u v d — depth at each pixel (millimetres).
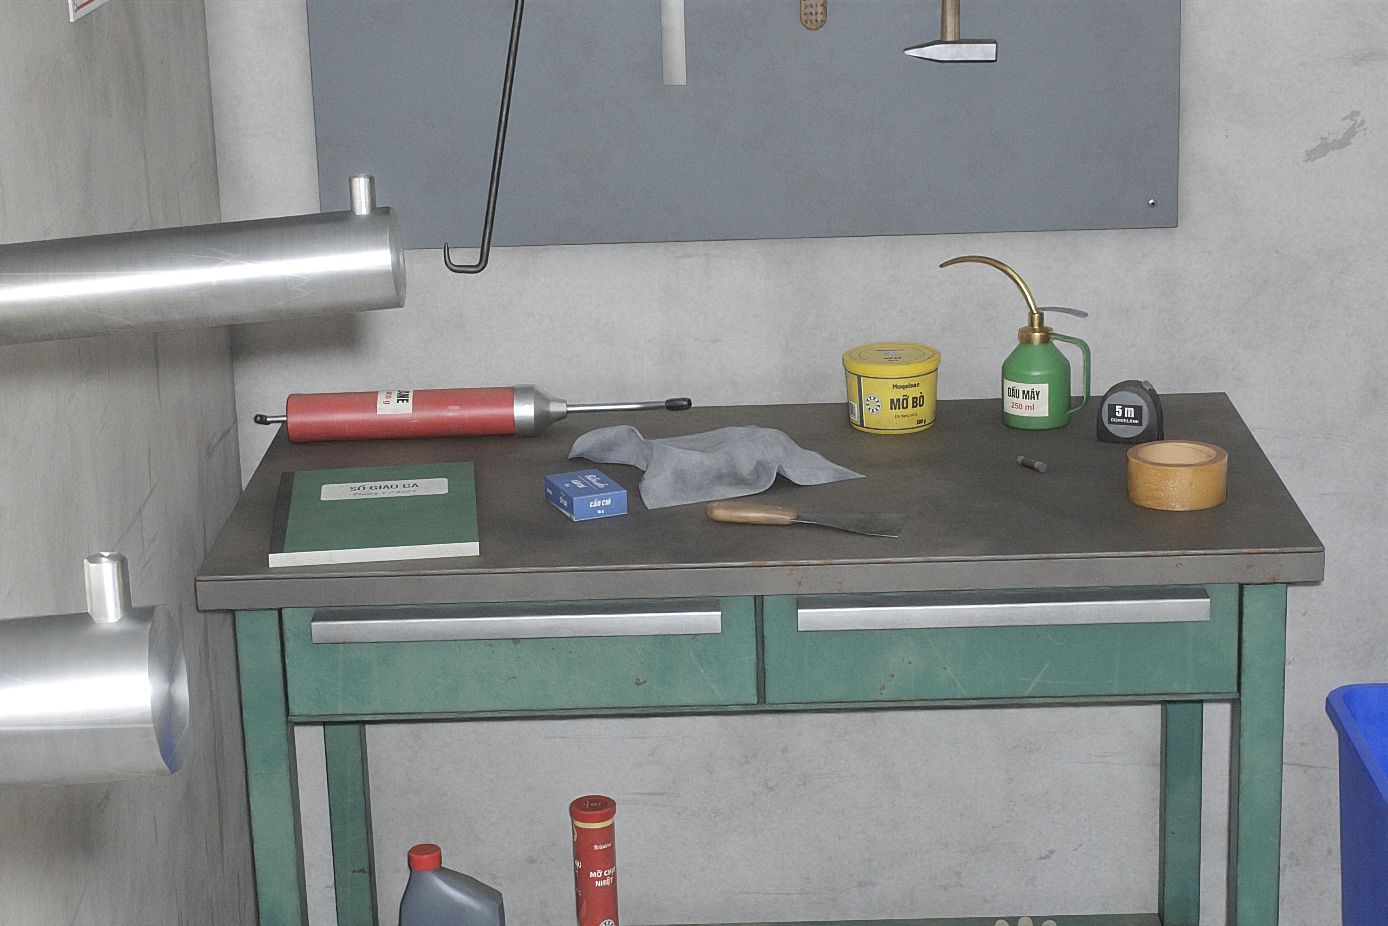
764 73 3334
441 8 3318
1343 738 3343
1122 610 2873
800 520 2972
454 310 3440
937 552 2879
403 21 3323
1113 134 3348
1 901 2348
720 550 2908
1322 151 3374
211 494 3301
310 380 3466
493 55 3332
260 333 3451
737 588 2879
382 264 1095
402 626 2888
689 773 3600
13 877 2388
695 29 3321
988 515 2992
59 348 2595
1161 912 3567
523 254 3420
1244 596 2906
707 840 3625
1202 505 2986
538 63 3334
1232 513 2972
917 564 2869
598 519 3022
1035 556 2865
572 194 3376
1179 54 3322
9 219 2432
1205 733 3577
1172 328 3435
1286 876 3628
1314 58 3344
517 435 3328
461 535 2937
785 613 2915
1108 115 3342
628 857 3633
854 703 2947
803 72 3333
